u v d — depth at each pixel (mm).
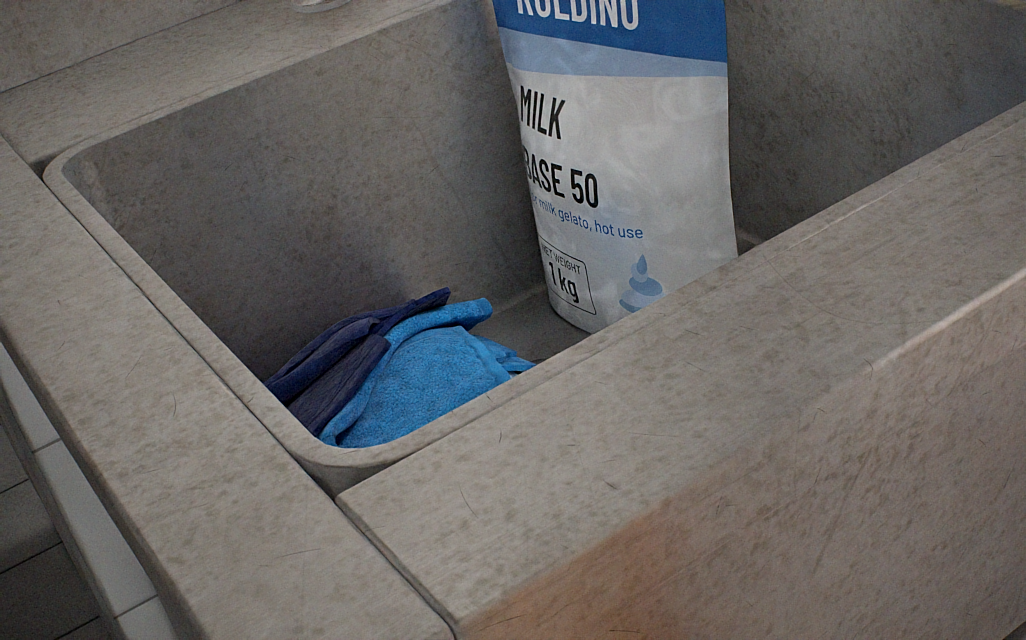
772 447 478
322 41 902
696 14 822
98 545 1150
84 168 823
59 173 792
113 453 534
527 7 916
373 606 435
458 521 463
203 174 873
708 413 490
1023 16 751
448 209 993
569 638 456
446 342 898
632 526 451
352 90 911
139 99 872
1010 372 601
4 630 1794
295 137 900
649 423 491
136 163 844
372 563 453
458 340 901
